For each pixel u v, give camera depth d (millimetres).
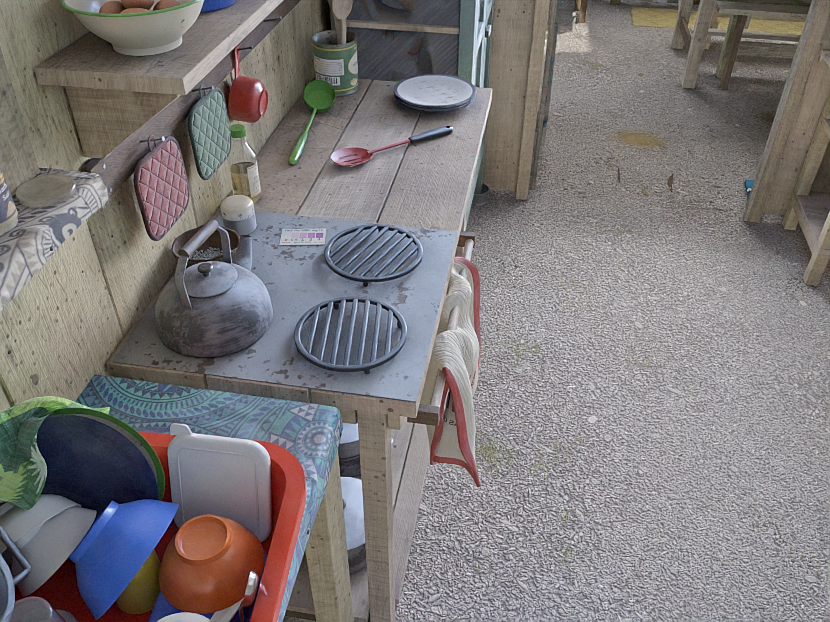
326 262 1413
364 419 1211
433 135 1845
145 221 1209
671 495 2048
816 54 2710
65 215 883
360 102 2042
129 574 795
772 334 2578
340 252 1466
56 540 851
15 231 838
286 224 1543
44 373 1067
